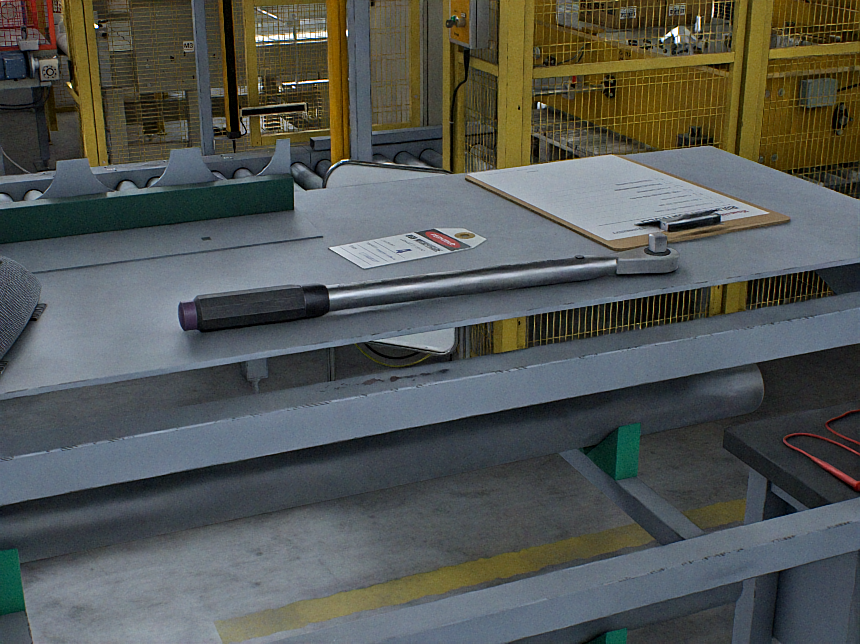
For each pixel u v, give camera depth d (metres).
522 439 1.424
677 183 1.463
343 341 1.027
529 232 1.297
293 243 1.266
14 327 1.003
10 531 1.222
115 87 6.031
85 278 1.169
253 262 1.210
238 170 4.950
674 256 1.167
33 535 1.230
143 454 0.997
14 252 1.224
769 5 3.681
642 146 4.713
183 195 1.295
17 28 6.720
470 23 3.517
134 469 0.998
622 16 6.562
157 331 1.044
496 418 1.417
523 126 3.498
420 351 3.683
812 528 1.335
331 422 1.054
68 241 1.253
